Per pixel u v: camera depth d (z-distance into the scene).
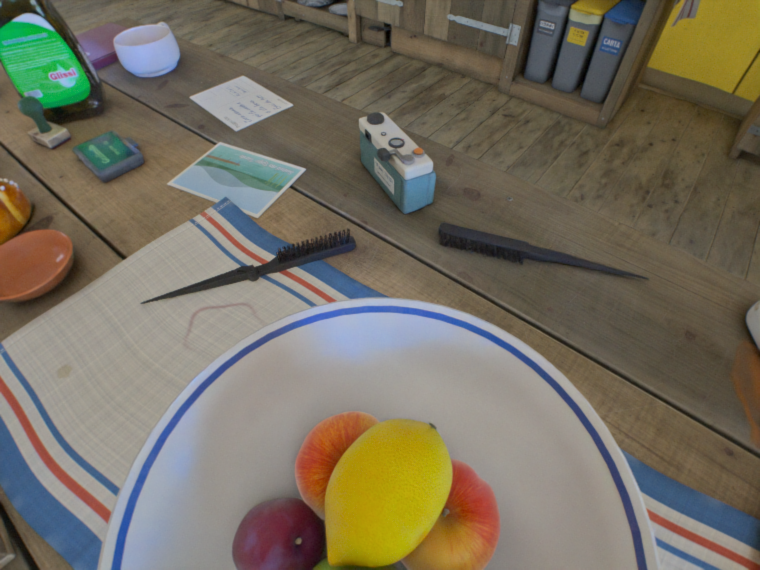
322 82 2.279
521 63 2.166
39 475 0.303
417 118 2.046
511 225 0.475
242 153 0.563
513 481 0.278
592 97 2.001
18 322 0.393
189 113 0.634
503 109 2.096
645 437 0.324
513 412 0.291
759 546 0.272
